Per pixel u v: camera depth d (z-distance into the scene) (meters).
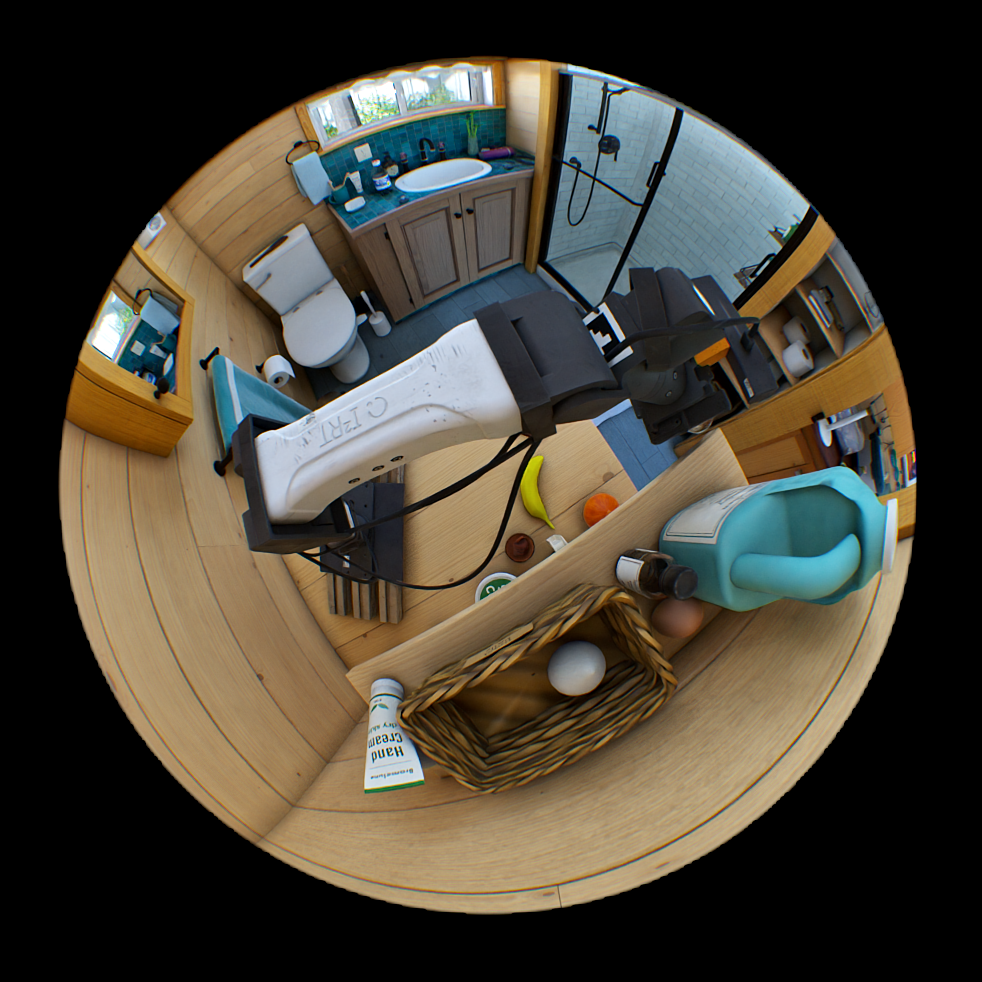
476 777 0.186
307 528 0.224
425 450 0.202
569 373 0.157
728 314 0.186
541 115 0.513
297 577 0.664
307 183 0.688
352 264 1.460
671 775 0.115
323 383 1.680
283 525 0.196
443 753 0.181
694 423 0.266
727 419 1.170
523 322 0.163
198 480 0.477
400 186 0.912
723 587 0.170
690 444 1.406
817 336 0.593
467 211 1.088
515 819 0.144
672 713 0.183
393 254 1.167
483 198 1.049
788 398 0.673
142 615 0.184
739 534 0.164
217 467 0.558
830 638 0.090
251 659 0.383
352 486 0.214
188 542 0.378
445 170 0.996
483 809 0.170
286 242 0.918
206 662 0.276
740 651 0.186
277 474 0.176
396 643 0.643
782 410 0.728
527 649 0.187
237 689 0.302
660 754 0.145
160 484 0.346
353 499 0.626
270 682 0.388
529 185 1.054
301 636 0.565
